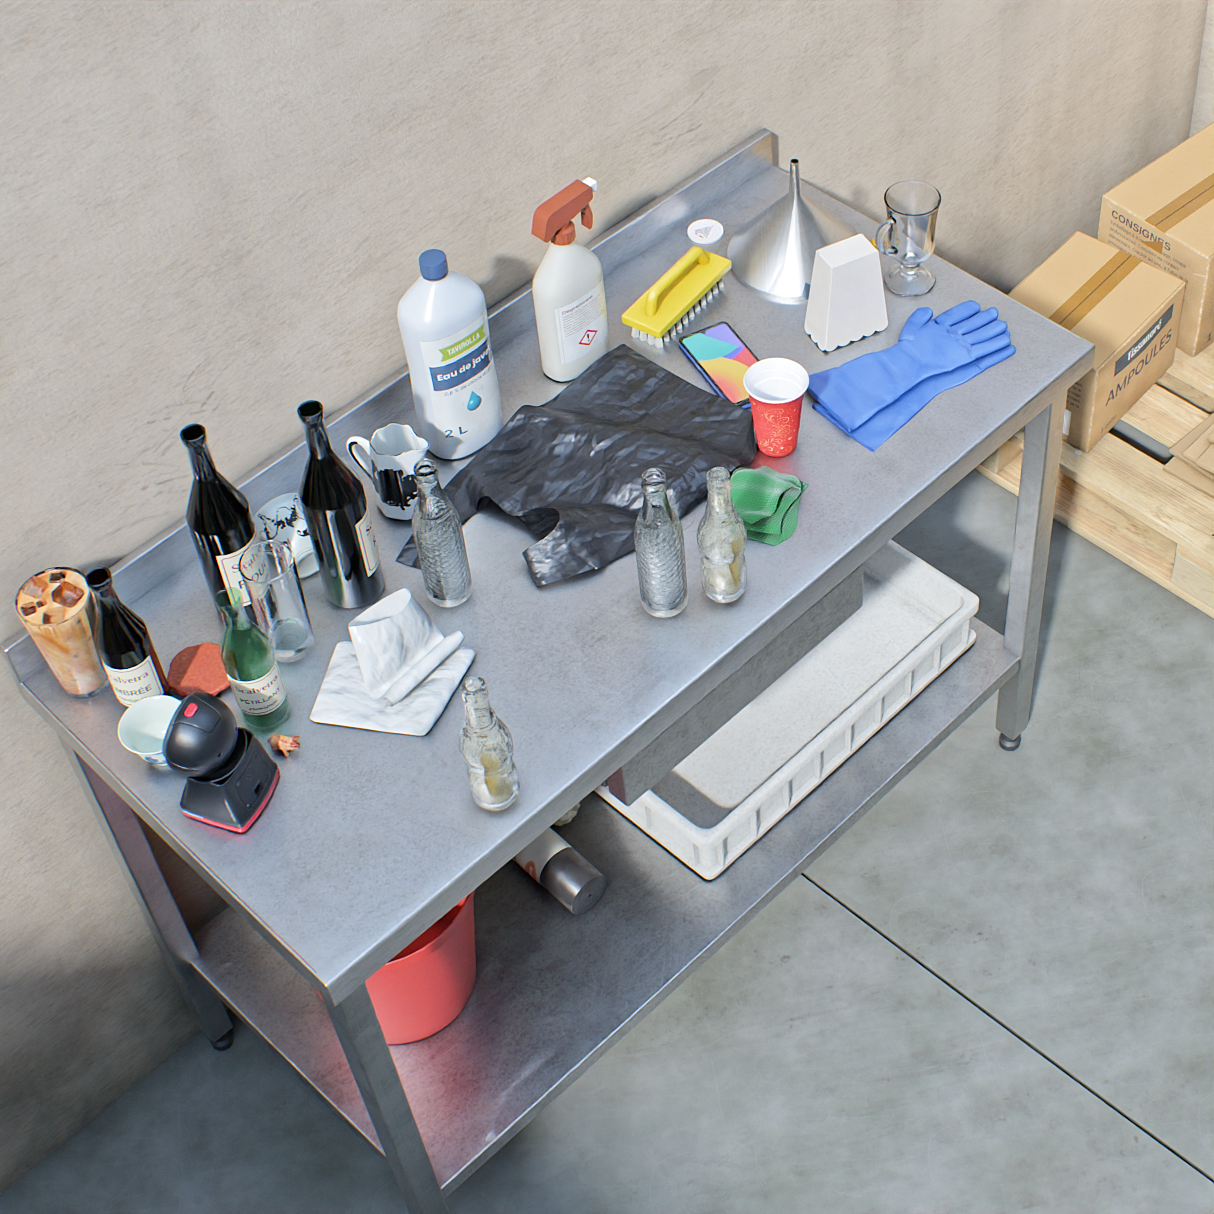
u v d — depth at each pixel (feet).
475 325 7.973
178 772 6.971
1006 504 12.148
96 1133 9.371
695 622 7.778
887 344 8.830
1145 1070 9.613
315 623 7.783
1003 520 12.061
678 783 9.752
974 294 9.051
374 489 8.170
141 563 7.781
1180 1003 9.860
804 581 7.914
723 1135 9.408
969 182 11.346
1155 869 10.396
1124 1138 9.370
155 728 7.352
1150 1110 9.467
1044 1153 9.327
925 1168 9.284
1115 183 12.762
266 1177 9.238
